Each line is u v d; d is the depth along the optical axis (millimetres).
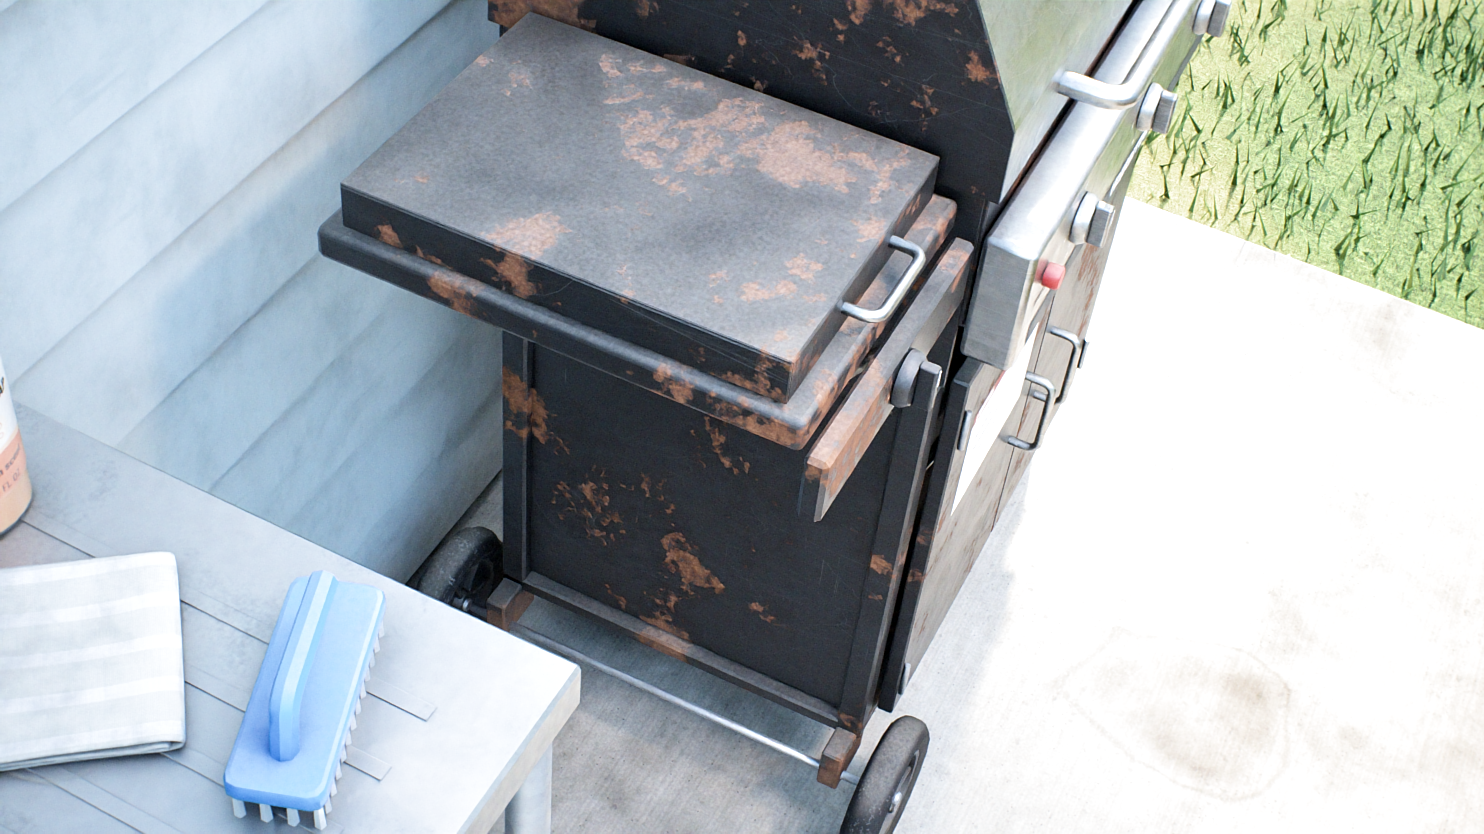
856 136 1543
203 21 1502
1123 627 2400
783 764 2209
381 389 2058
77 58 1379
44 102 1362
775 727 2246
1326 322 2859
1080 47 1629
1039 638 2376
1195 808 2212
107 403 1584
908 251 1477
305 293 1835
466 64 1954
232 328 1721
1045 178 1644
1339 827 2208
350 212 1460
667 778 2182
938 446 1799
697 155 1506
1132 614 2417
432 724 1153
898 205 1484
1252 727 2304
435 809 1111
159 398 1652
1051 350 2166
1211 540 2519
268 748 1083
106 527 1238
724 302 1386
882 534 1862
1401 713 2337
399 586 1226
